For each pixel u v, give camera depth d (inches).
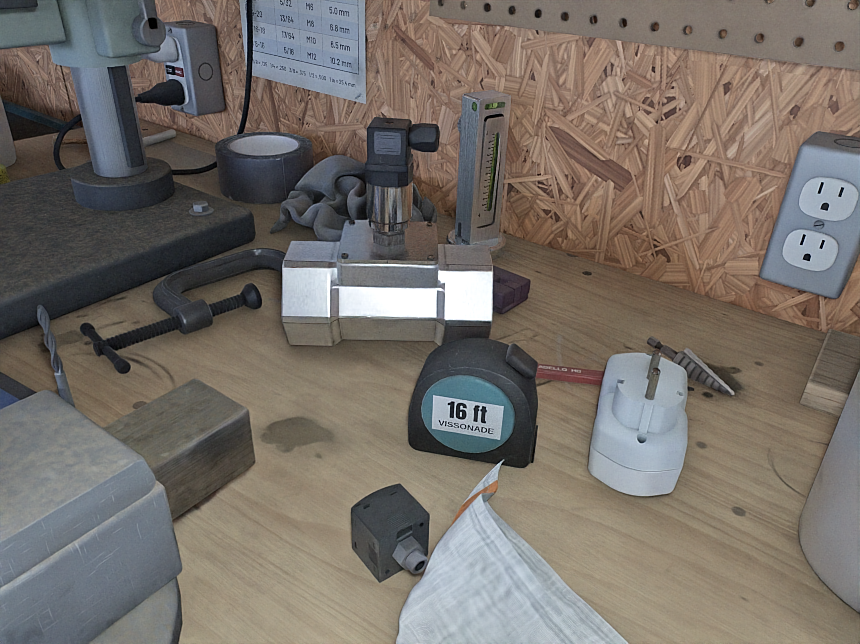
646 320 22.25
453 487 15.48
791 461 16.63
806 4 18.45
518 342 20.85
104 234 23.35
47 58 45.09
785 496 15.61
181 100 34.44
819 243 19.39
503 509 14.96
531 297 23.35
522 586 12.43
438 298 19.01
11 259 21.50
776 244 20.18
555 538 14.31
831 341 20.05
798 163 19.02
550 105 24.83
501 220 28.14
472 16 24.24
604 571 13.64
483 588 12.39
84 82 23.59
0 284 20.10
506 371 14.98
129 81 24.44
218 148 29.96
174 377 18.75
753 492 15.68
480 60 25.85
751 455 16.76
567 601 12.94
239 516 14.56
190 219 24.71
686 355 19.44
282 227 27.30
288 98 32.93
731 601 13.15
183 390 13.80
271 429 16.97
